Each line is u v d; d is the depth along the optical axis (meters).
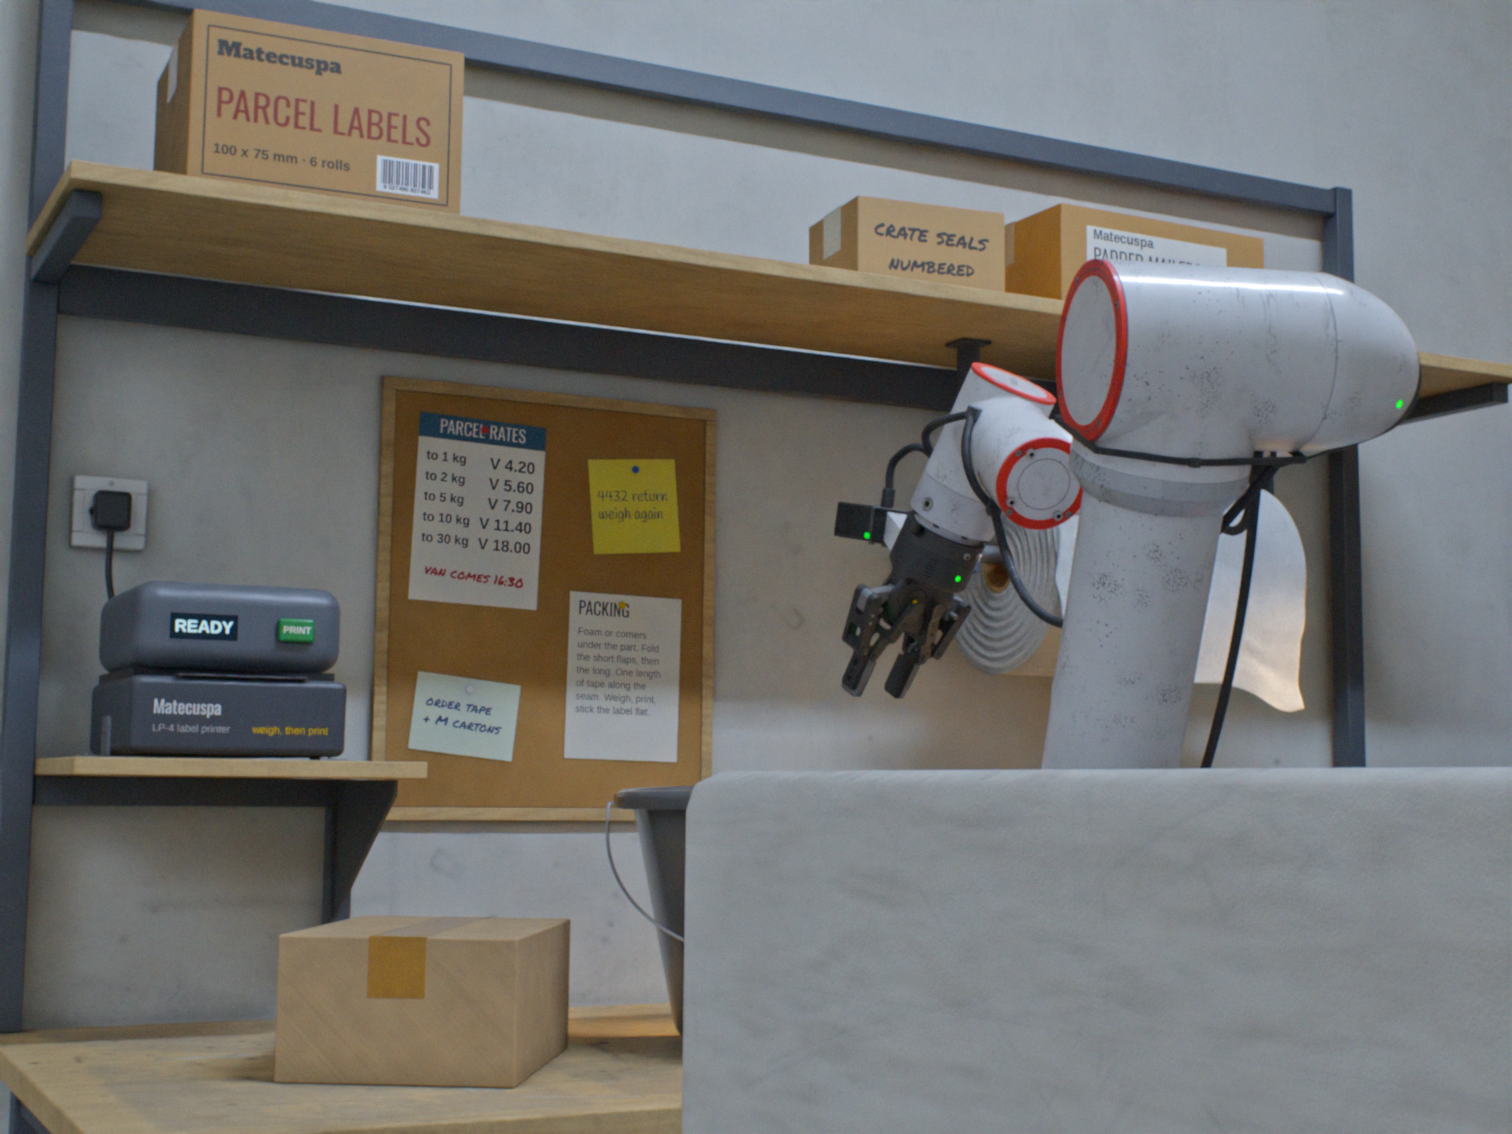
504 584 2.275
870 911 0.214
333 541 2.201
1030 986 0.187
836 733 2.460
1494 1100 0.138
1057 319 2.266
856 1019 0.215
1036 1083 0.185
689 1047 0.251
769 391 2.436
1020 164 2.667
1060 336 1.328
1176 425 1.245
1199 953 0.166
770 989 0.233
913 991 0.205
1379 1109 0.147
